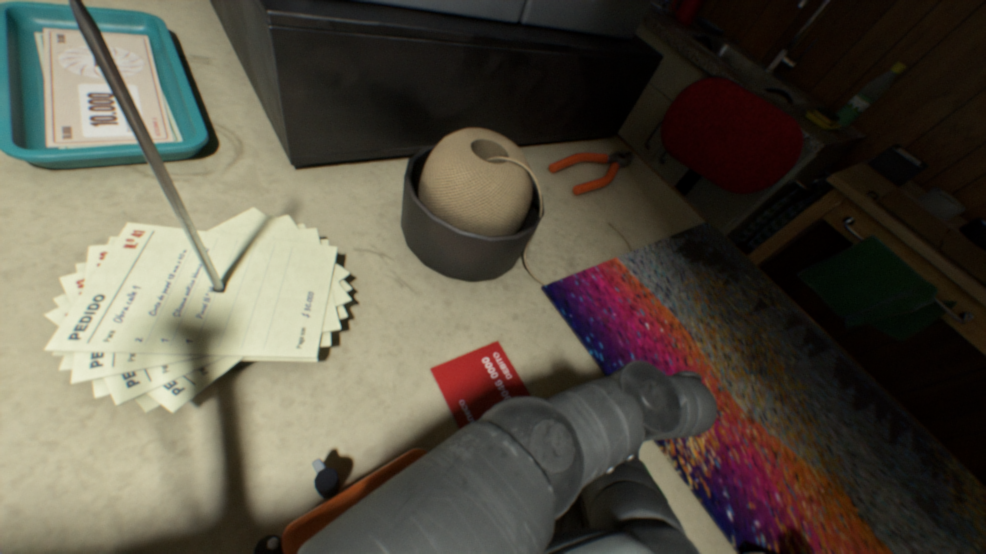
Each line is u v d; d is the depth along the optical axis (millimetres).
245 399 191
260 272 211
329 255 232
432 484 69
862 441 320
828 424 318
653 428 102
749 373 323
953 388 1375
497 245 248
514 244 255
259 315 196
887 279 974
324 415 198
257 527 163
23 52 266
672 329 324
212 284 193
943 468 334
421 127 322
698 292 369
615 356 285
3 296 182
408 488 69
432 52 274
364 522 63
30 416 160
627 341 298
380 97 280
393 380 221
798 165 1153
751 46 1553
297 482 177
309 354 193
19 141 220
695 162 1185
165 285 190
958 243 1009
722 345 334
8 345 172
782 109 1155
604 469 96
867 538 262
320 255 230
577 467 85
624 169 478
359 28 235
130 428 169
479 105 338
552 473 80
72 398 168
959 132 1189
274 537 146
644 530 82
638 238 395
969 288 891
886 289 976
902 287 953
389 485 72
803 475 277
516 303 288
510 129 386
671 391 114
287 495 173
